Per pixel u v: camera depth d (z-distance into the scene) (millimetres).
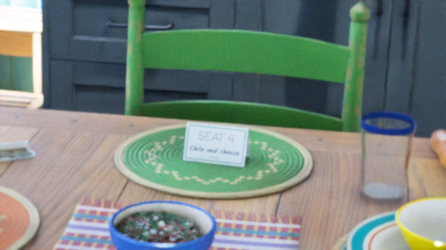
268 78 3117
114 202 1611
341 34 3051
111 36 3139
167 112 2103
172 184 1661
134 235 1378
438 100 3074
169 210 1457
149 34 2073
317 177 1717
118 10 3113
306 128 2075
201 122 1923
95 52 3153
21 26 3607
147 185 1659
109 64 3159
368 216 1593
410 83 3062
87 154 1775
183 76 3141
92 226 1531
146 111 2101
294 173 1712
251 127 1891
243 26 3073
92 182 1674
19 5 3806
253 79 3117
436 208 1485
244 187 1657
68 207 1591
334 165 1763
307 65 2058
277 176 1699
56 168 1719
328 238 1524
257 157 1768
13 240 1477
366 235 1479
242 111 2092
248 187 1659
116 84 3175
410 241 1400
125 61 3150
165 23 3107
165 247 1341
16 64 3875
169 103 2098
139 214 1433
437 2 2991
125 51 3141
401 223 1415
